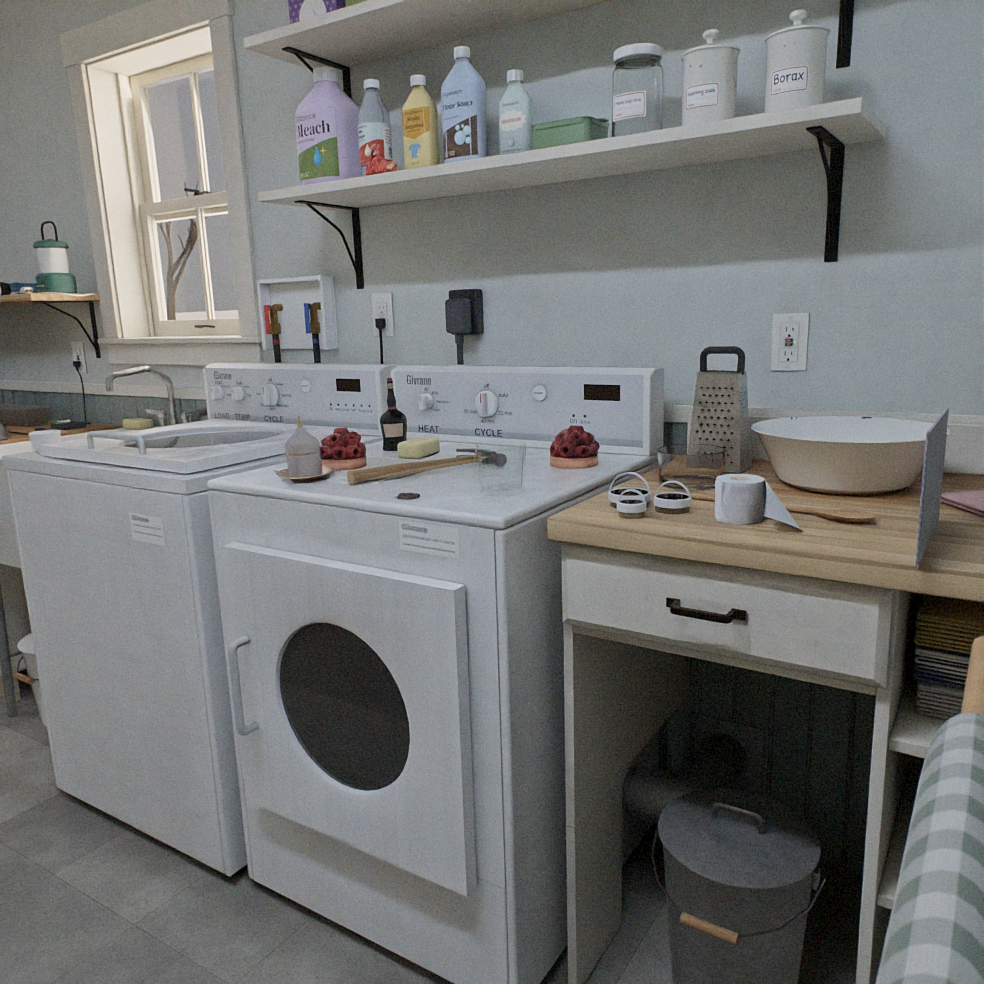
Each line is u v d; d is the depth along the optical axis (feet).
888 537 3.598
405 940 4.958
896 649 3.510
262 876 5.658
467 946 4.669
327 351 7.545
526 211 6.144
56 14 8.700
